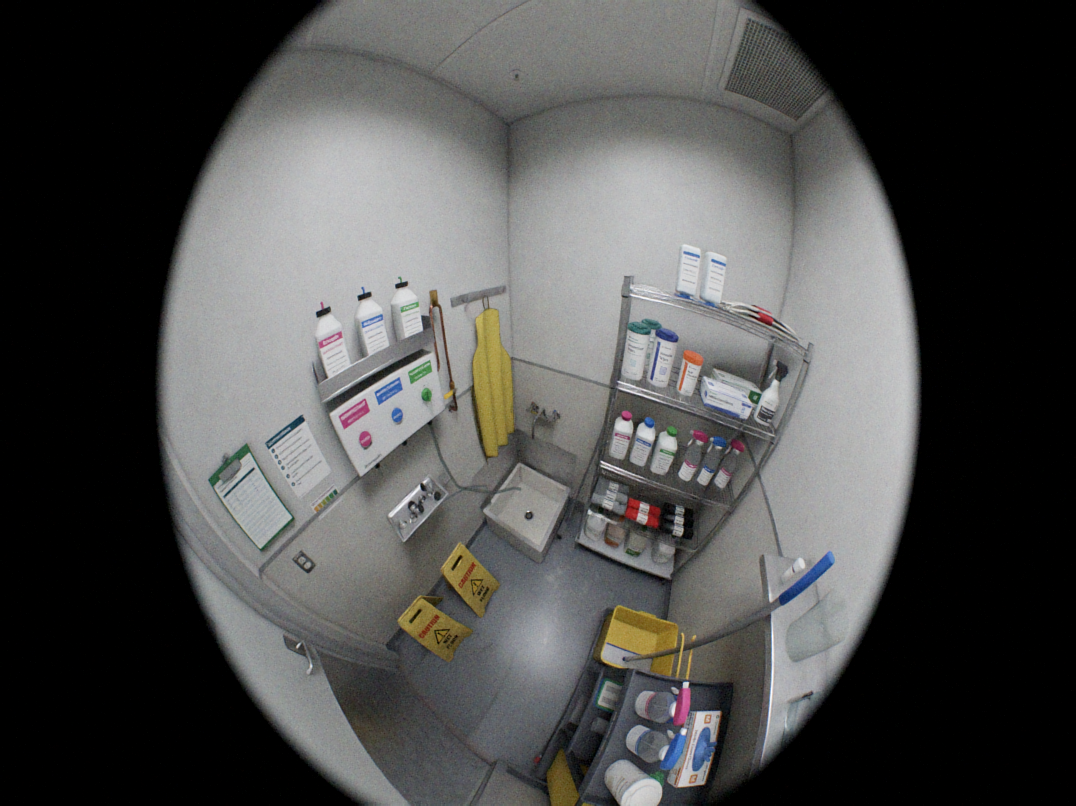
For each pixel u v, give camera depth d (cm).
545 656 89.9
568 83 52.8
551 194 98.9
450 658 80.3
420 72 32.5
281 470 32.1
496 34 24.7
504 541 162.8
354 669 31.8
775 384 48.0
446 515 123.0
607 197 85.5
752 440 72.5
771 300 56.0
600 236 96.4
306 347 39.8
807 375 35.3
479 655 87.3
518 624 108.2
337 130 22.3
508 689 70.4
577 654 89.8
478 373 126.7
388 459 79.2
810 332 33.2
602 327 116.3
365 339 51.9
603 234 95.1
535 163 94.1
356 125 27.1
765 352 65.9
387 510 79.8
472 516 152.1
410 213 63.1
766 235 46.7
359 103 22.8
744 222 52.0
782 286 49.4
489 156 86.9
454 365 109.7
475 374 125.1
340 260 44.2
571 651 91.9
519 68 43.8
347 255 46.1
